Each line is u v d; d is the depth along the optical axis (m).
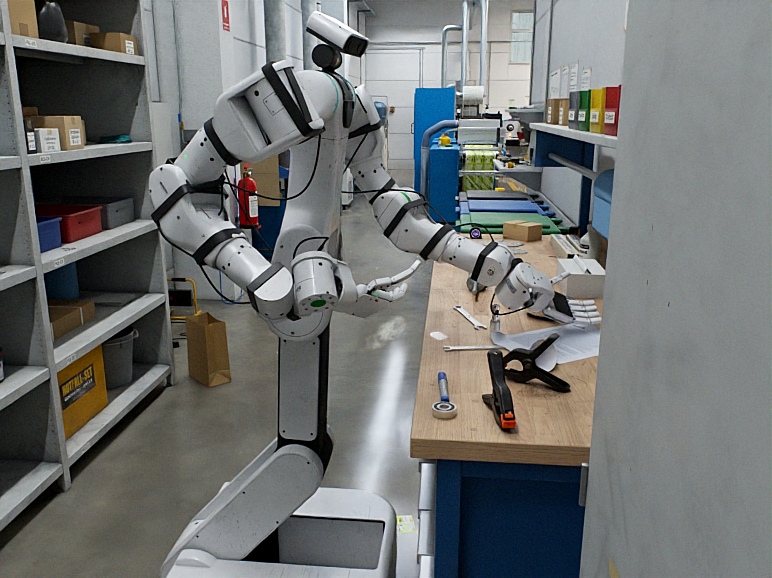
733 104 0.447
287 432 1.587
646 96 0.651
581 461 1.143
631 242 0.691
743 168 0.429
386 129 14.734
